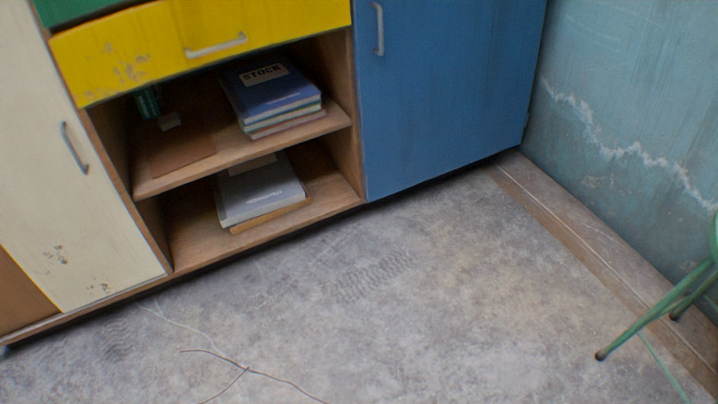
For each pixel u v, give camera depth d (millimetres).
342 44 853
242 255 1120
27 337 903
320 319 984
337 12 757
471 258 1098
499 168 1365
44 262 770
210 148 911
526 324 945
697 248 882
